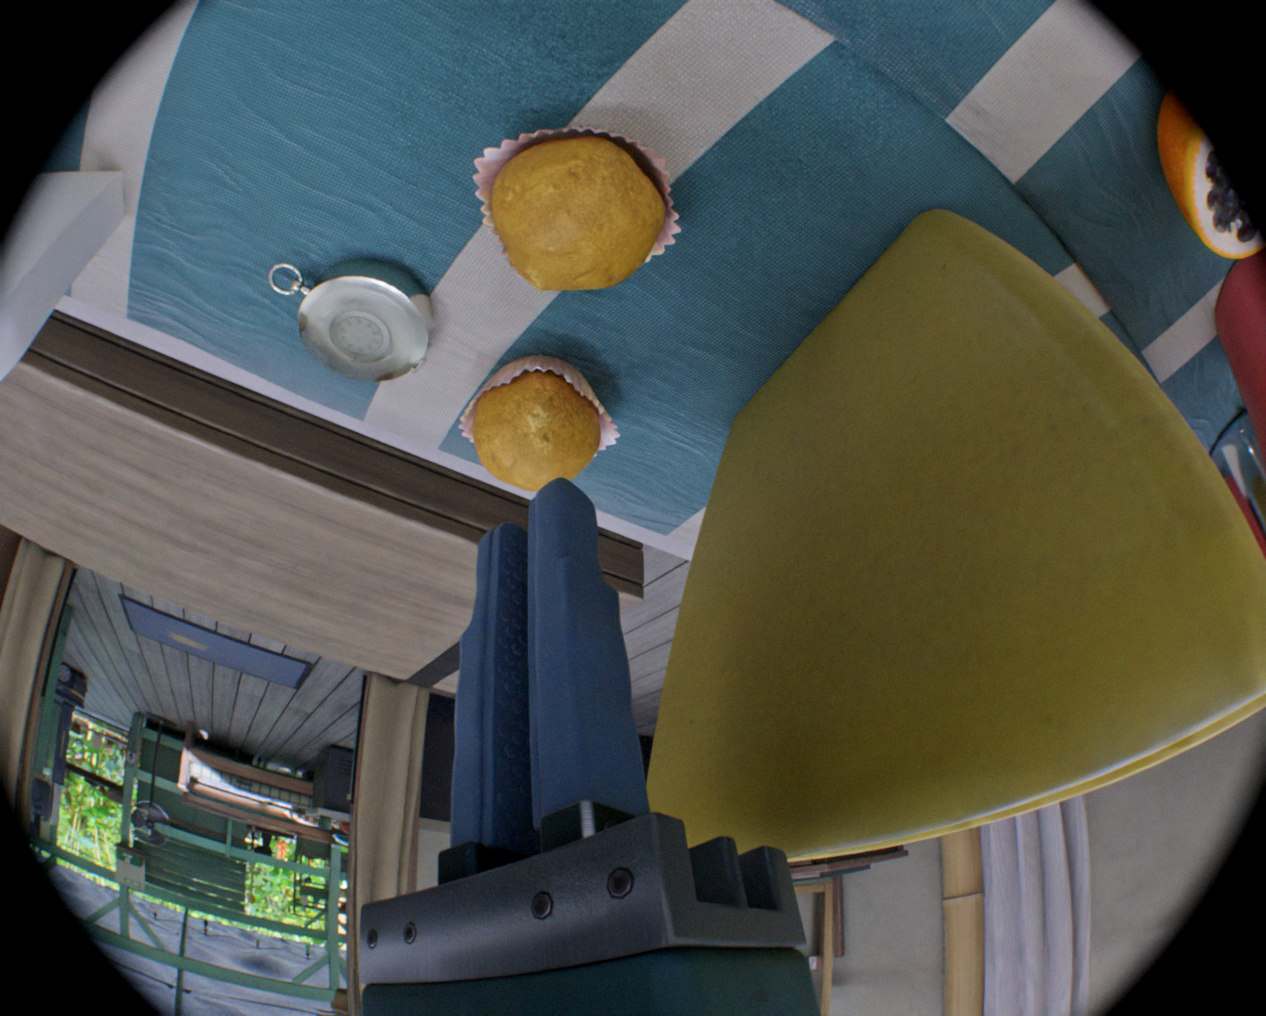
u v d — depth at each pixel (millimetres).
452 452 268
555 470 211
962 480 110
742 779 141
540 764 111
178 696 3035
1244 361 149
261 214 158
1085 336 88
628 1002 59
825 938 1788
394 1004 80
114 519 508
